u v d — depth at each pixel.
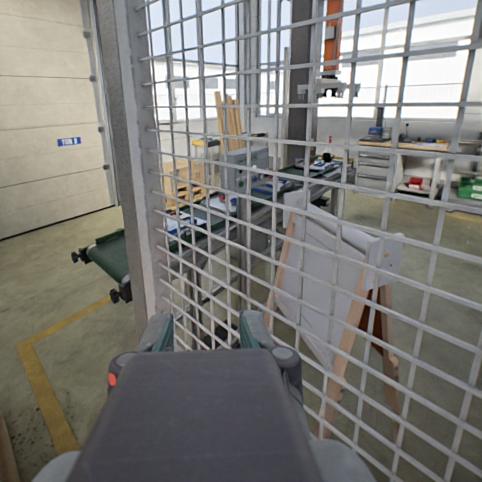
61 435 1.344
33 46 3.281
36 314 2.128
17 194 3.347
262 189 1.852
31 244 3.207
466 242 2.952
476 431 0.236
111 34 0.489
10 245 3.201
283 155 3.680
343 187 0.274
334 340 1.086
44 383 1.597
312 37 0.269
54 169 3.601
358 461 0.056
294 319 1.287
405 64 0.223
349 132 0.263
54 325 2.015
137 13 0.458
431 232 3.188
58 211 3.715
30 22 3.226
